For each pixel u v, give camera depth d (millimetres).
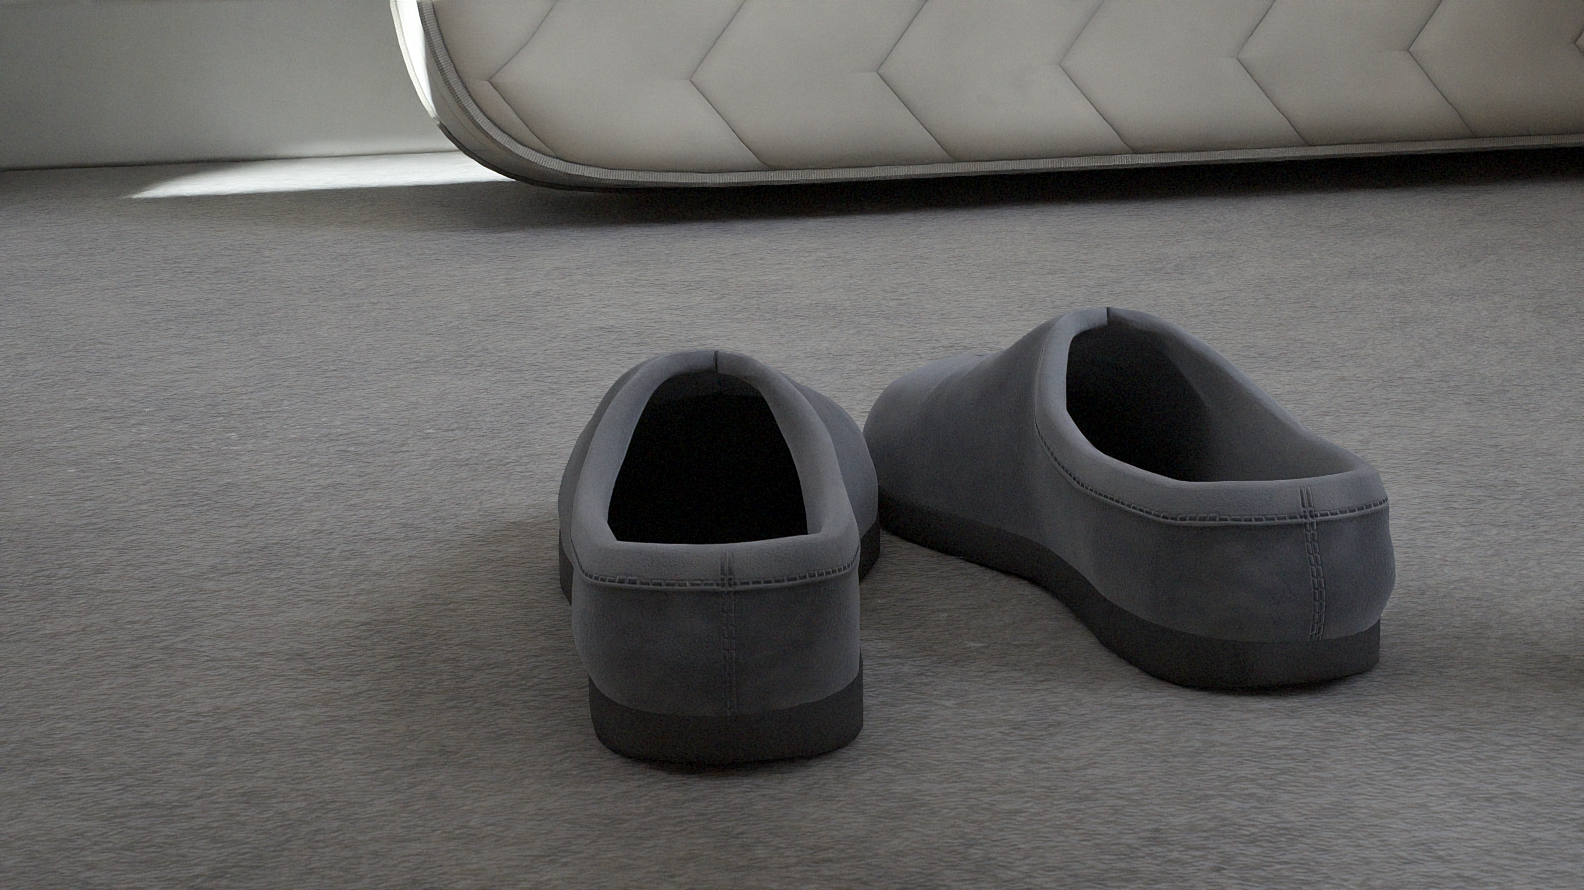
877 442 889
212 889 594
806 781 654
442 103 1609
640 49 1516
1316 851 603
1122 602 736
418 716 708
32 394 1132
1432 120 1628
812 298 1324
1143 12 1577
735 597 650
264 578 843
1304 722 689
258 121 1929
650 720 658
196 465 997
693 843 615
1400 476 943
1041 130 1573
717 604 650
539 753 677
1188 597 709
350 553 870
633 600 653
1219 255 1429
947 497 850
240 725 703
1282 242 1469
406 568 851
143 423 1071
